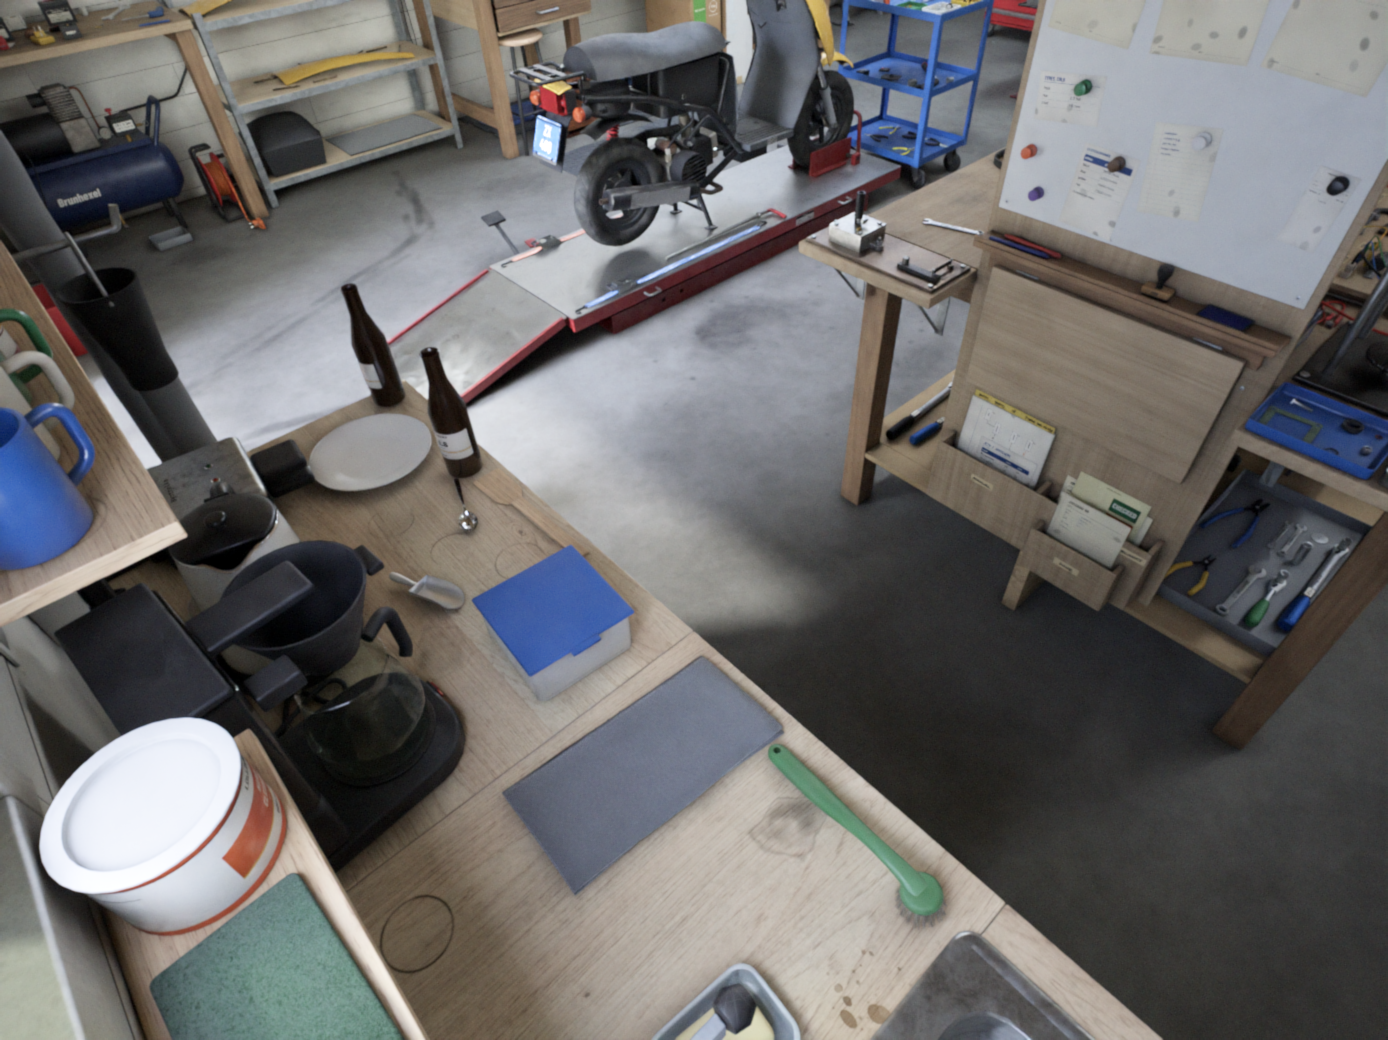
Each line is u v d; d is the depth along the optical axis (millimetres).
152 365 1240
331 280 3685
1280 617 1862
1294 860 1710
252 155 4090
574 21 4719
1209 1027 1501
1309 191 1228
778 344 3183
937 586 2277
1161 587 1930
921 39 6061
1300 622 1624
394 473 1311
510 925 820
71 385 779
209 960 519
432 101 4998
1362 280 1599
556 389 3018
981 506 1983
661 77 3013
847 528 2451
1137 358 1527
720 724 963
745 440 2767
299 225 4114
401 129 4716
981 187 2040
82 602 873
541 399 2976
